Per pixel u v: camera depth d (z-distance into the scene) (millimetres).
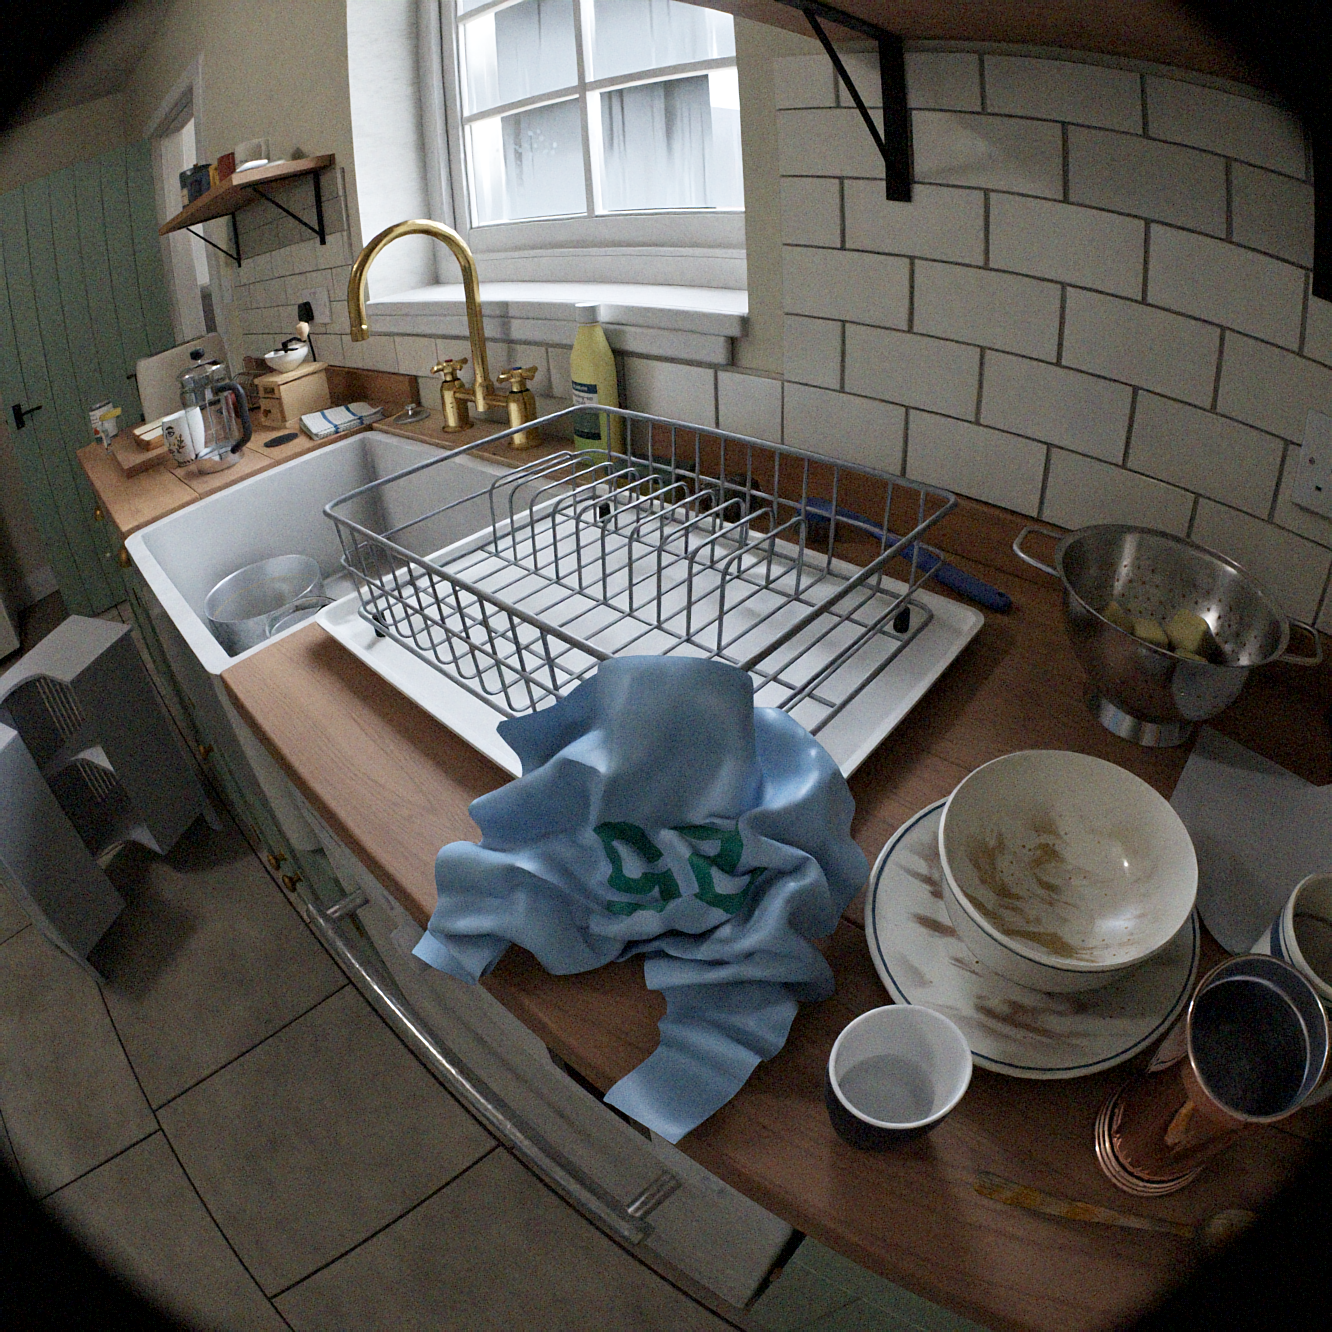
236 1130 1008
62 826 1171
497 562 762
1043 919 357
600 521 776
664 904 349
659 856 368
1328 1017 198
